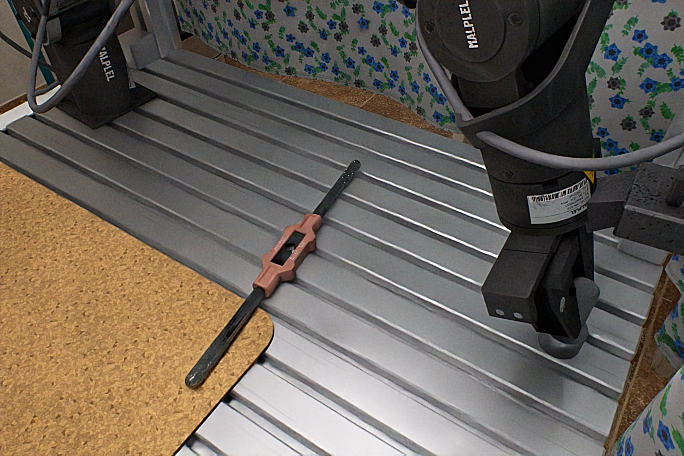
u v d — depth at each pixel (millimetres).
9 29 2002
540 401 360
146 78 681
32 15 512
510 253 297
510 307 279
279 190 519
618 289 423
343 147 565
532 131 258
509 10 217
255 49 667
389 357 386
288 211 498
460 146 561
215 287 431
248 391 370
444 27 243
